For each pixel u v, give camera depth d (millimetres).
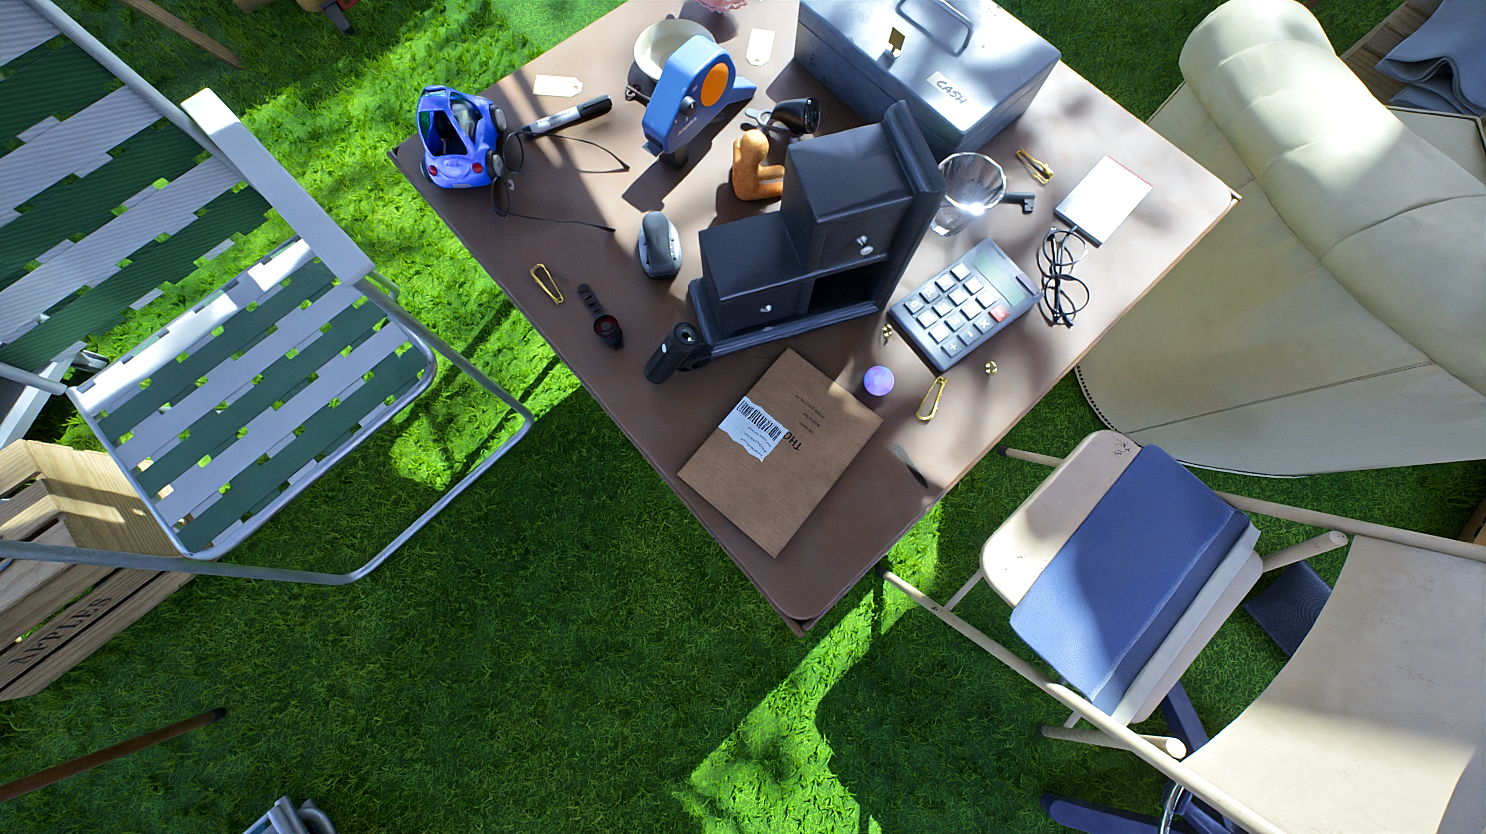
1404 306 694
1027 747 1183
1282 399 965
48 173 802
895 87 702
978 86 692
